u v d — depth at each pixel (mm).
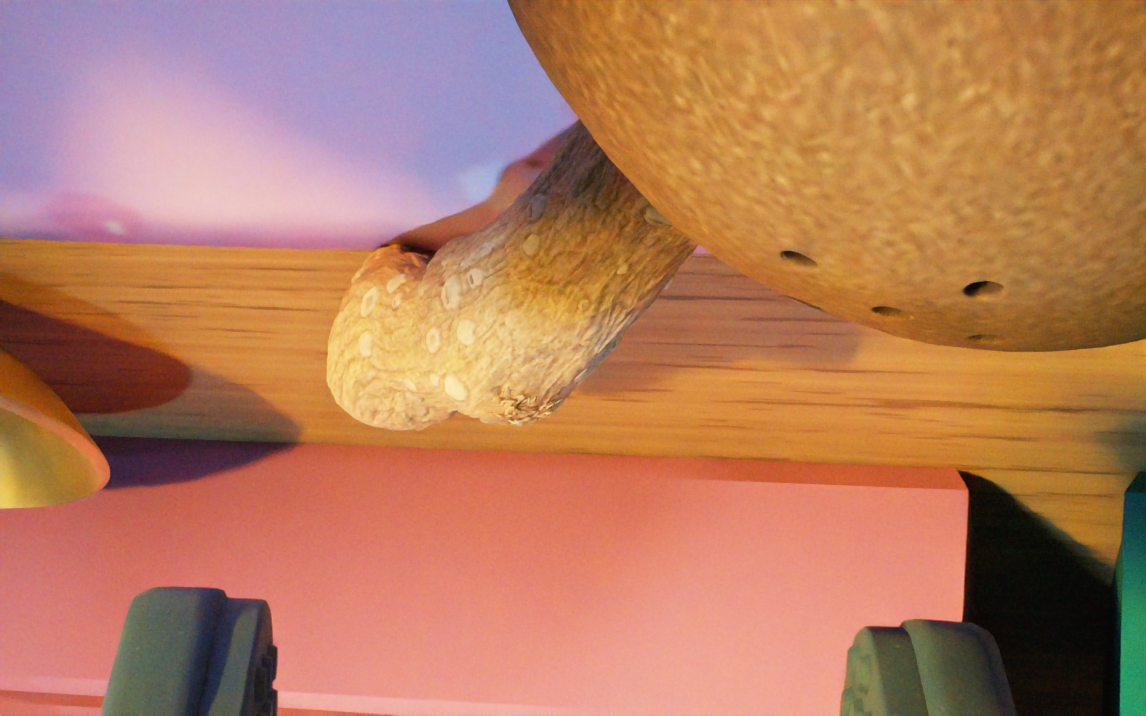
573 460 345
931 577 326
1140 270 151
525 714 329
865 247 150
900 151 142
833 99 141
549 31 154
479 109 261
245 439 355
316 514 347
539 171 272
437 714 332
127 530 351
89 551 350
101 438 360
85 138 277
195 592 184
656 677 327
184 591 184
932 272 150
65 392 347
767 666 325
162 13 251
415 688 333
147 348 330
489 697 331
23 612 348
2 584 351
